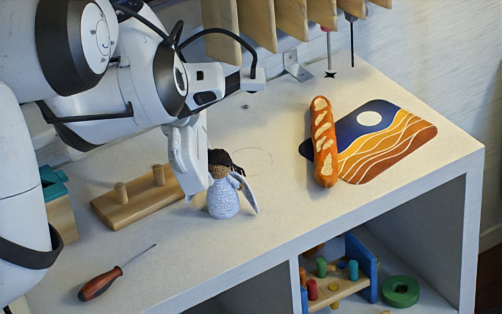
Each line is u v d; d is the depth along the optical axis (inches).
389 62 83.31
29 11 37.83
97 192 67.86
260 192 66.53
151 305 59.39
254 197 64.13
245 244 62.79
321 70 77.06
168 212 65.71
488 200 100.16
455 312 76.79
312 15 69.90
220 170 62.71
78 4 38.09
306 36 67.77
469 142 68.86
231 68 73.33
